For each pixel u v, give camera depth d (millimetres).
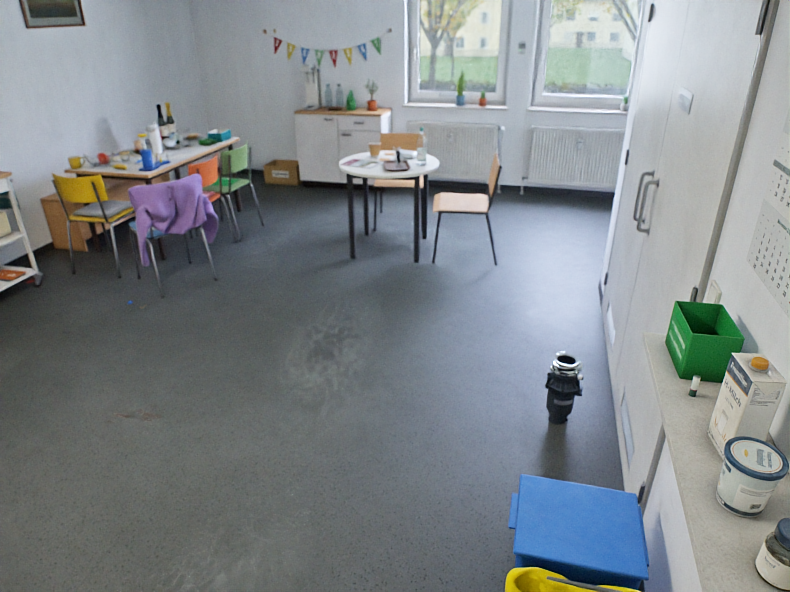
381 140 5243
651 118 2656
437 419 2778
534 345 3381
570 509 1724
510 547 2106
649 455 1986
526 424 2737
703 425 1108
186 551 2098
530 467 2478
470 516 2240
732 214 1441
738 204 1404
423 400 2915
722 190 1504
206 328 3596
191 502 2312
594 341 3414
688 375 1241
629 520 1682
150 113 5867
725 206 1481
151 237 3846
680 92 2101
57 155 4780
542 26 5565
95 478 2432
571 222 5323
